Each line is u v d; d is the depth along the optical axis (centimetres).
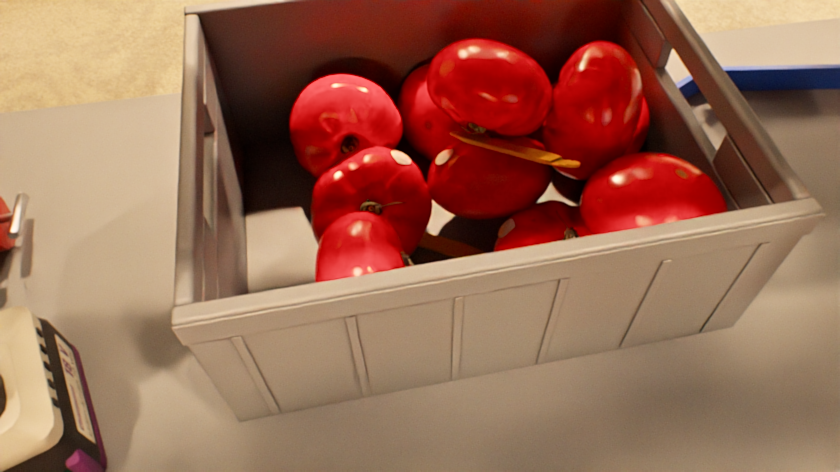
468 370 50.0
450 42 61.2
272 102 62.7
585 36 63.8
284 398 47.5
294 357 42.8
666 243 40.1
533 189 52.3
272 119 64.4
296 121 56.5
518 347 48.4
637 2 58.5
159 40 109.9
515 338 47.1
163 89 102.7
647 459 48.7
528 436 49.8
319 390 47.6
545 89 49.3
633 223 45.7
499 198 51.6
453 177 51.4
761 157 44.7
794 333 54.8
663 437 49.7
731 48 76.6
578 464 48.6
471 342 46.2
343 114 55.5
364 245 43.8
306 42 58.1
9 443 41.2
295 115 56.6
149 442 49.8
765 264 45.5
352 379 47.2
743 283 47.3
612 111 48.5
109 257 59.9
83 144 68.3
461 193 51.5
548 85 49.8
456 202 52.3
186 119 46.3
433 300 40.0
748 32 78.4
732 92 47.5
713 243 41.2
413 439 49.8
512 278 39.8
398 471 48.4
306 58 59.5
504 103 47.3
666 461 48.6
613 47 50.4
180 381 52.7
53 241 61.0
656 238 40.0
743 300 49.7
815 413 50.7
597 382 52.4
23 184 65.2
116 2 116.3
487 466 48.5
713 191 47.7
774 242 43.2
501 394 51.8
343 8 56.1
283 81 61.0
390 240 46.0
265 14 55.1
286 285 56.6
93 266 59.3
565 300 43.9
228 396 45.4
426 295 39.4
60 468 44.4
